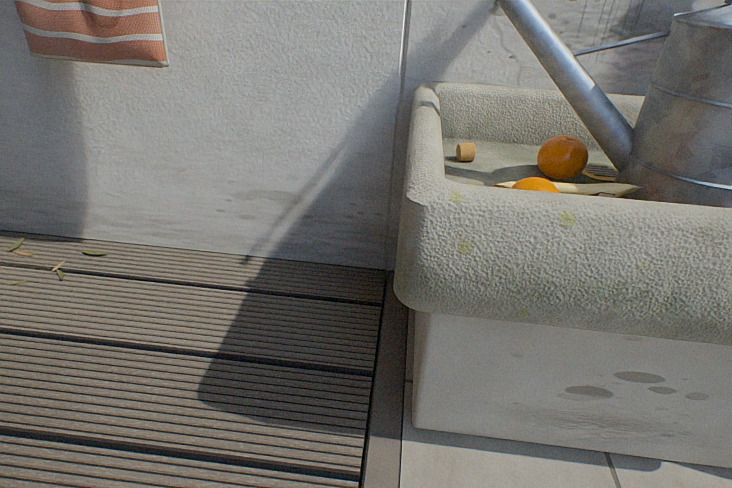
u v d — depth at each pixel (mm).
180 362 671
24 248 892
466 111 687
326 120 754
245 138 786
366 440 609
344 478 551
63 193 883
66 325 724
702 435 544
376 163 784
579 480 549
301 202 838
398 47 686
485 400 552
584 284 394
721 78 419
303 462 551
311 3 668
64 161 846
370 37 683
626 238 368
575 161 577
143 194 865
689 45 436
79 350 681
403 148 765
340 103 738
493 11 649
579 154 576
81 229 923
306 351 701
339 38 688
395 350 712
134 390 627
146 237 916
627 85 680
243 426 588
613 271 384
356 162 787
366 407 621
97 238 930
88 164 844
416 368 606
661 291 389
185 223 889
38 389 620
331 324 754
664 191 483
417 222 385
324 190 821
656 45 649
